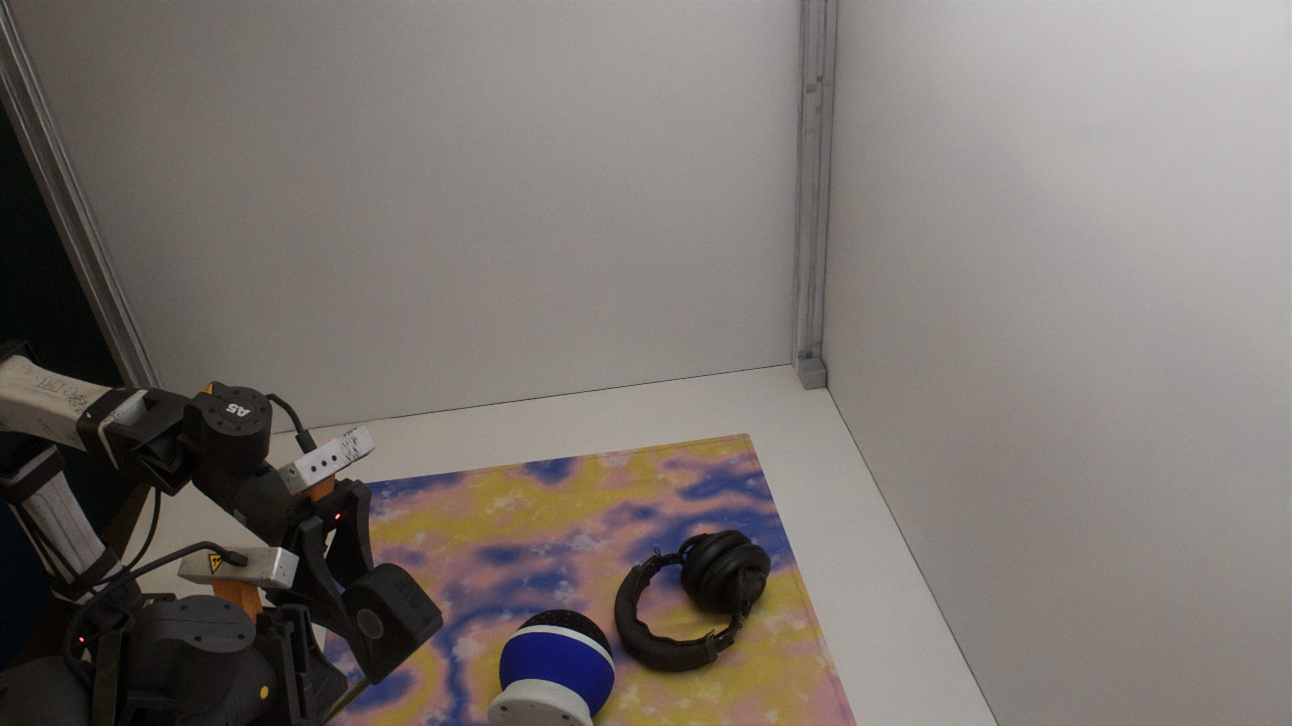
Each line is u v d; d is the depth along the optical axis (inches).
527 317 59.22
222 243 53.53
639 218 56.56
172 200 51.69
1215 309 23.73
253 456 32.23
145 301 54.78
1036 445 34.37
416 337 58.85
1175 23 23.68
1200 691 26.21
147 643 22.76
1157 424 26.85
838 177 53.51
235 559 26.80
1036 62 30.75
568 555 50.85
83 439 33.72
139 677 22.99
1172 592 27.06
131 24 46.34
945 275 40.56
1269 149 21.11
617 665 44.78
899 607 46.61
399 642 31.95
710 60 51.84
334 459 31.51
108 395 34.47
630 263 58.16
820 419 59.13
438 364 60.18
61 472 39.99
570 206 55.48
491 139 52.52
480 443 59.20
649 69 51.63
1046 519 34.29
